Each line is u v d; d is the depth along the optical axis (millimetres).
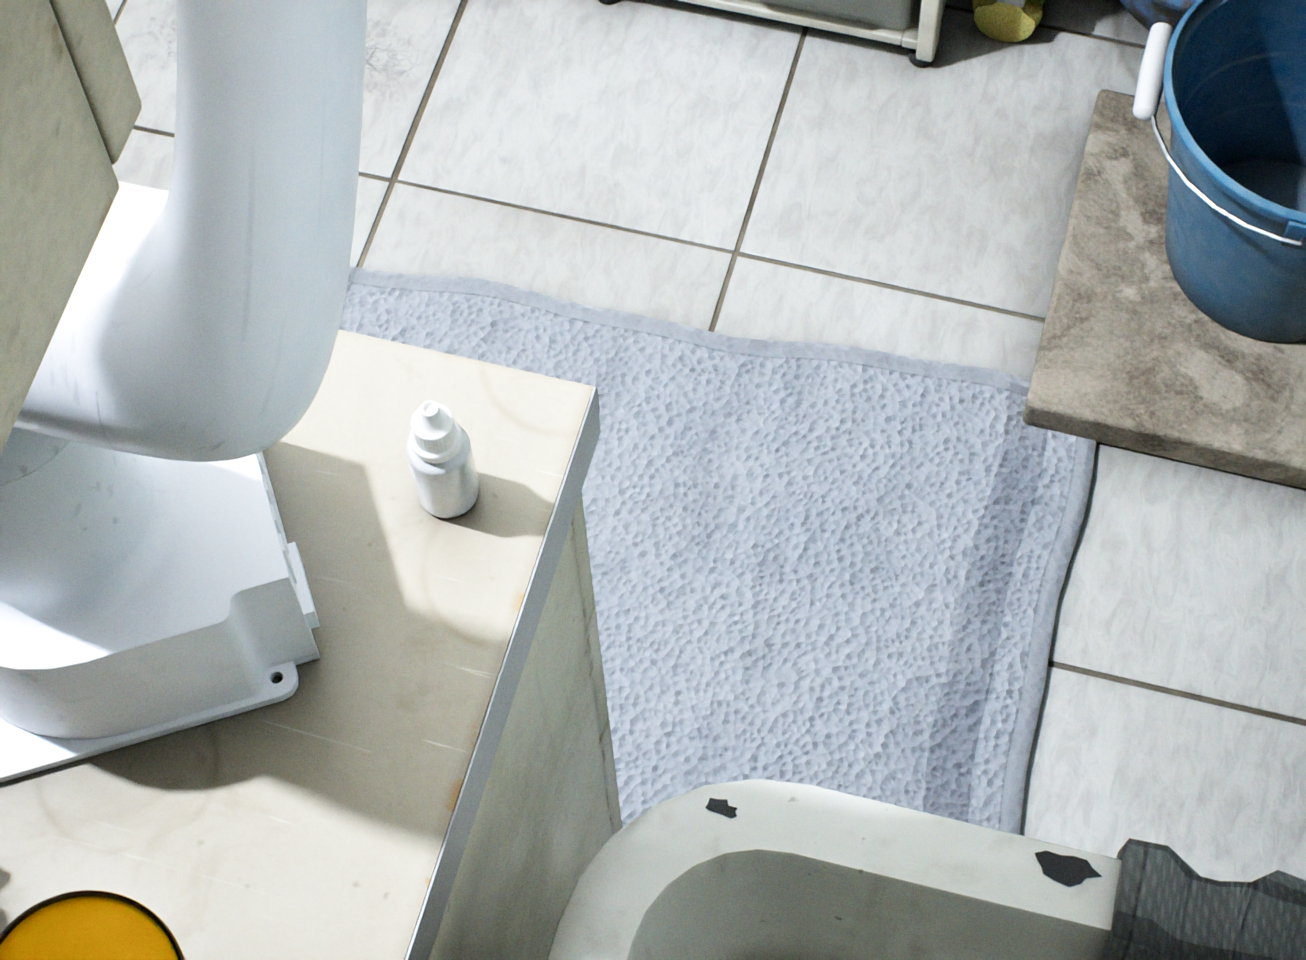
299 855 908
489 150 2119
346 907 898
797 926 1042
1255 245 1822
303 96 650
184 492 895
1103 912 970
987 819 1817
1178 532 1930
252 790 921
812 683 1873
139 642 868
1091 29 2159
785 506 1941
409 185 2107
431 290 2045
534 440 986
